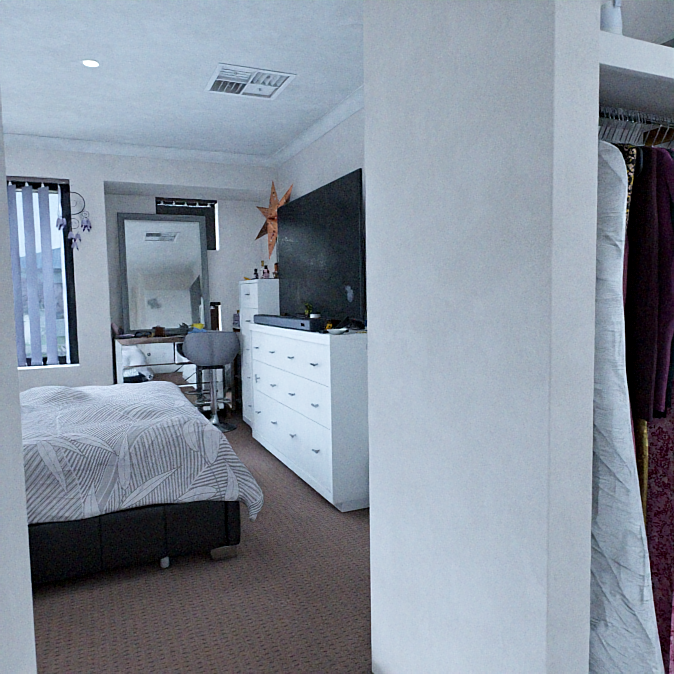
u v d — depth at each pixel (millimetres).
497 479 1147
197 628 1977
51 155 4432
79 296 4577
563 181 985
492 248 1128
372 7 1535
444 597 1347
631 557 1080
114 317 5271
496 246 1116
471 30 1156
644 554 1075
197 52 2901
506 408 1112
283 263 4239
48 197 4453
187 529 2388
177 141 4547
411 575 1487
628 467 1088
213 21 2577
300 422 3410
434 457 1358
